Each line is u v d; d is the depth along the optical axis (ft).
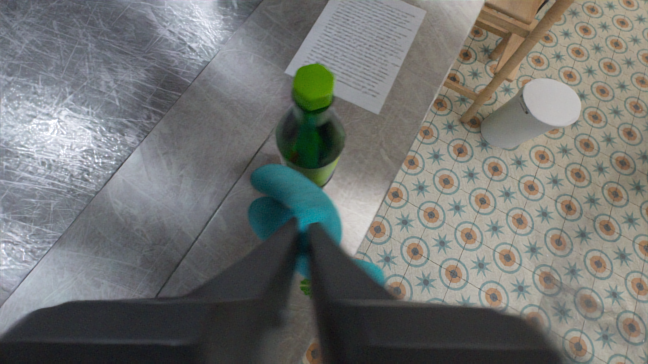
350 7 1.542
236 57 1.415
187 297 0.179
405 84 1.409
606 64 5.211
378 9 1.546
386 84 1.404
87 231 1.135
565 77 5.082
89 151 1.236
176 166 1.232
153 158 1.238
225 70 1.389
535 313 3.870
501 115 4.158
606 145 4.701
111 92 1.326
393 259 4.004
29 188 1.177
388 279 3.920
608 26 5.491
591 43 5.345
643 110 4.944
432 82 1.420
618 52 5.308
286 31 1.476
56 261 1.097
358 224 1.190
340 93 1.377
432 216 4.214
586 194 4.424
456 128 4.676
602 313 3.906
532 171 4.502
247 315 0.168
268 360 0.228
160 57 1.395
